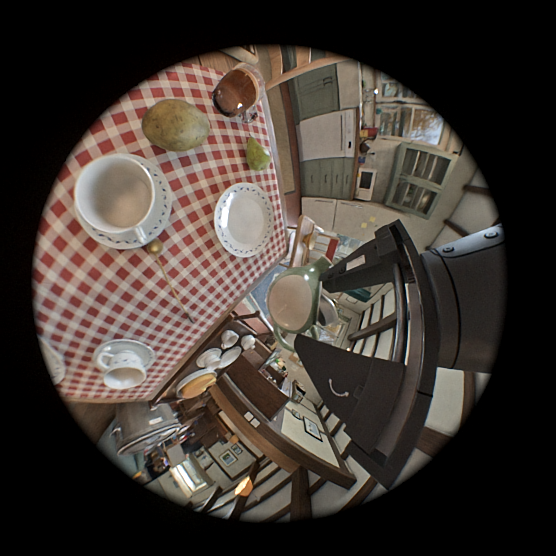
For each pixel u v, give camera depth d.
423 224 0.631
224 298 0.302
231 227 0.217
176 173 0.087
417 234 0.789
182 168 0.088
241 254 0.266
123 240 0.068
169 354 0.194
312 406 1.608
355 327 2.917
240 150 0.130
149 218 0.089
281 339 0.122
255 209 0.240
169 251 0.141
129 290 0.098
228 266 0.268
